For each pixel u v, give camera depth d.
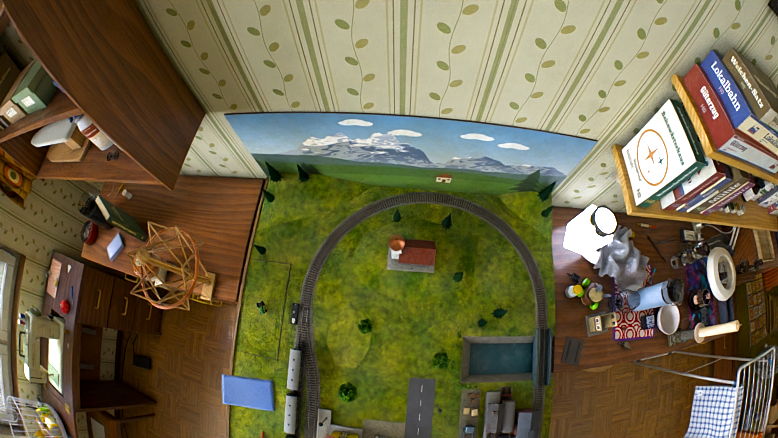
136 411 1.223
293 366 0.740
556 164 0.802
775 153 0.291
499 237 0.953
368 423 0.725
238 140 0.813
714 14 0.261
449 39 0.483
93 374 1.051
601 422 1.312
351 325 0.840
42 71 0.264
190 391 1.354
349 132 0.757
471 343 0.850
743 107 0.273
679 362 1.411
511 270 0.911
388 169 0.916
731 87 0.295
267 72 0.571
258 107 0.678
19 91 0.236
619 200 0.965
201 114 0.666
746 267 0.673
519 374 0.803
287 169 0.954
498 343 0.848
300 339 0.816
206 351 1.469
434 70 0.556
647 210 0.604
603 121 0.614
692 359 1.404
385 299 0.873
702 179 0.461
